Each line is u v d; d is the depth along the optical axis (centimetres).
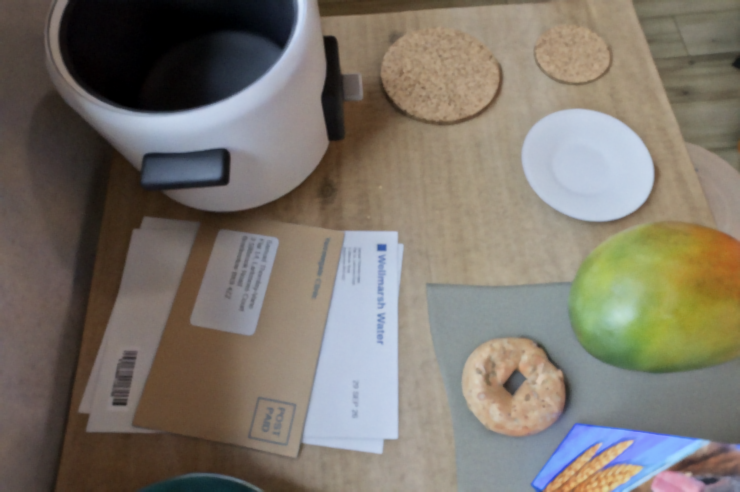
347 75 42.9
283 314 41.7
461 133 49.1
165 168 32.1
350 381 39.6
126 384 39.9
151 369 40.1
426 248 44.3
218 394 39.2
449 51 52.1
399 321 41.7
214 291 42.6
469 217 45.5
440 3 156.3
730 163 131.0
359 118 50.1
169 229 45.3
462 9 55.8
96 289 43.4
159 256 44.3
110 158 53.8
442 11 55.8
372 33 54.7
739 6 152.5
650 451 26.2
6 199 37.9
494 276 43.1
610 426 37.9
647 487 24.1
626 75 51.6
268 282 42.8
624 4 55.5
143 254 44.4
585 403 38.5
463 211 45.7
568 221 45.1
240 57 45.9
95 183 50.4
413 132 49.3
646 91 50.7
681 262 31.3
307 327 41.2
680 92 140.5
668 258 31.7
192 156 32.4
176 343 40.9
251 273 43.2
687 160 47.4
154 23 41.9
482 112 50.1
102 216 46.4
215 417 38.5
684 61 144.9
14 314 37.8
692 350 31.2
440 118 48.7
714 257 31.1
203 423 38.3
